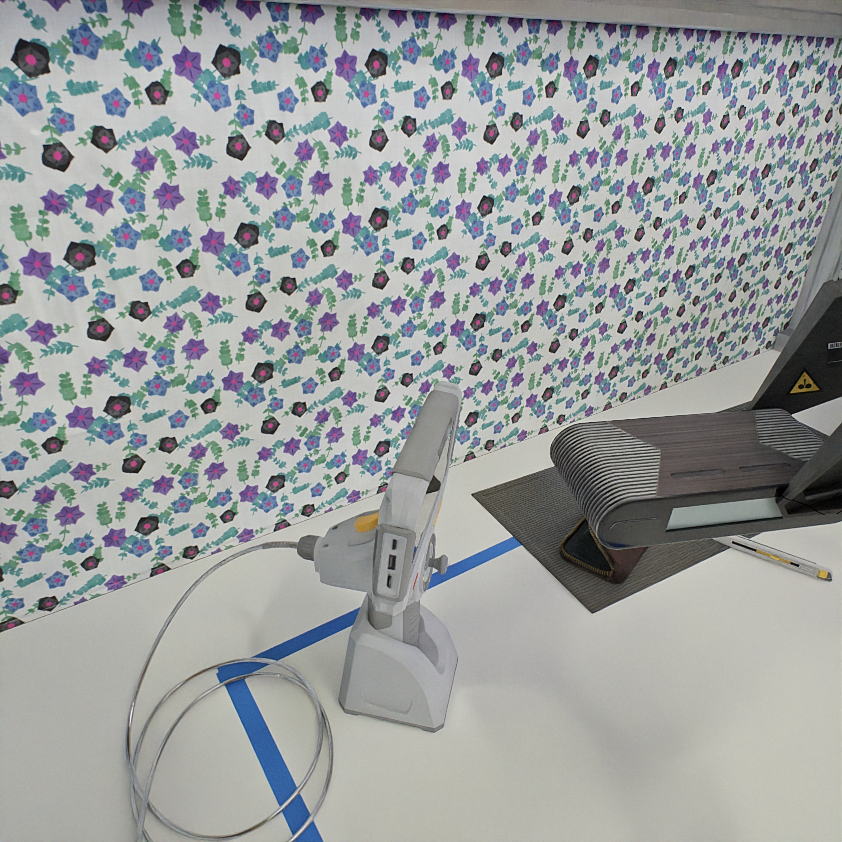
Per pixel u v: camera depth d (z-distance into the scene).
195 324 0.576
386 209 0.634
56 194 0.475
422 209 0.658
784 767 0.499
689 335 1.042
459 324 0.753
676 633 0.613
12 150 0.450
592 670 0.574
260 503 0.702
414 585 0.432
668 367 1.048
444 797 0.473
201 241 0.548
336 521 0.748
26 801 0.464
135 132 0.487
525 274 0.778
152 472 0.614
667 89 0.779
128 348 0.552
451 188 0.666
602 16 0.633
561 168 0.739
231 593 0.645
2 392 0.512
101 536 0.613
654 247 0.895
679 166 0.852
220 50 0.495
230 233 0.559
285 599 0.640
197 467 0.639
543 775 0.489
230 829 0.450
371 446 0.757
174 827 0.447
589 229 0.807
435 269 0.699
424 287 0.701
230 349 0.605
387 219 0.640
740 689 0.560
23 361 0.511
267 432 0.668
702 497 0.331
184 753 0.498
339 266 0.632
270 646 0.589
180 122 0.501
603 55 0.703
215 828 0.451
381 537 0.372
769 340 1.205
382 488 0.797
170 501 0.638
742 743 0.516
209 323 0.583
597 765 0.497
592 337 0.903
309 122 0.556
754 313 1.130
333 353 0.672
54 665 0.566
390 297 0.682
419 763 0.495
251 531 0.711
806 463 0.332
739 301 1.084
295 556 0.694
